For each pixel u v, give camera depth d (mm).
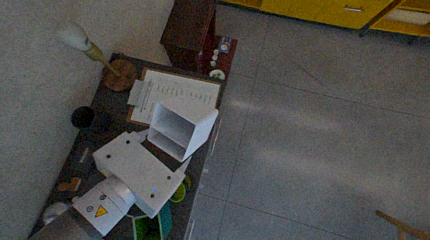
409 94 1773
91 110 622
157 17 1023
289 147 1676
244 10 2001
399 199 1576
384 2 1528
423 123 1712
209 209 1570
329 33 1927
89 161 624
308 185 1604
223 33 1942
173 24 1146
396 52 1868
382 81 1804
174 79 700
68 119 611
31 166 535
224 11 2001
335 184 1603
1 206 493
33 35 455
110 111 680
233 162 1653
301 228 1531
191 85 694
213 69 1668
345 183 1605
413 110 1739
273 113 1747
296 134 1701
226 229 1535
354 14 1674
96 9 611
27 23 439
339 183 1605
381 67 1836
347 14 1689
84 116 623
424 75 1811
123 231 592
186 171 630
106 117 638
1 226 509
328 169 1631
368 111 1741
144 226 549
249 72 1842
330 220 1543
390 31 1748
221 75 1649
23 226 569
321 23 1923
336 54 1874
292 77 1825
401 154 1654
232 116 1745
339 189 1594
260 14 1988
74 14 541
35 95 492
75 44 458
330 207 1564
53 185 626
